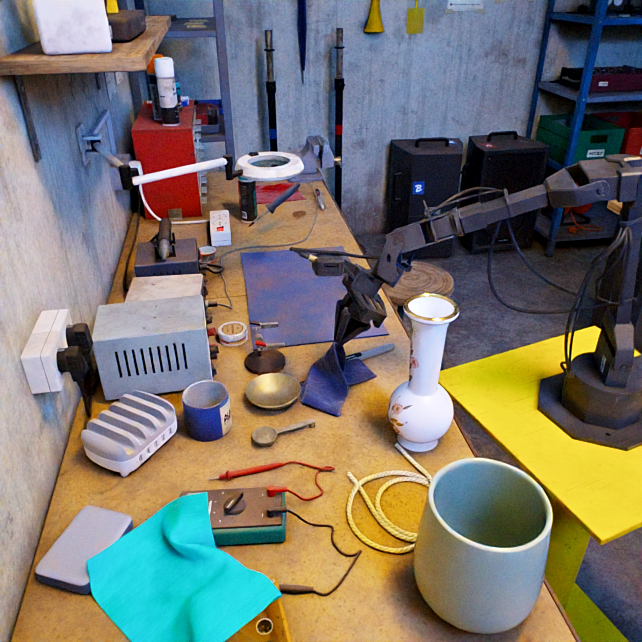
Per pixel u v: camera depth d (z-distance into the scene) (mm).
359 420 1010
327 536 805
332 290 1407
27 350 819
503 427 1020
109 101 1658
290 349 1198
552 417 1028
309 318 1296
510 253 3538
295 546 791
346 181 3591
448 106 3462
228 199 1969
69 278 1086
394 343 1215
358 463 923
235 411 1032
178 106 1865
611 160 866
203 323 1027
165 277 1268
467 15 3224
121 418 916
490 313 2931
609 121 3370
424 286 2006
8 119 845
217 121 2322
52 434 911
